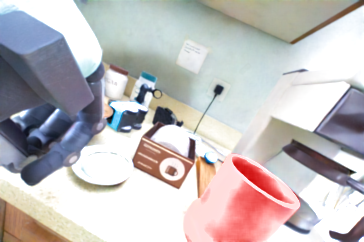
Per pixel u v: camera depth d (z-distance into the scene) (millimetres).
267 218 163
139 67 739
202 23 639
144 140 284
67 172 228
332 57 578
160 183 298
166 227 220
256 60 631
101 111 122
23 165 108
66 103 60
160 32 681
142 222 211
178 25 659
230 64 655
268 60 623
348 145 215
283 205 157
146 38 699
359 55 561
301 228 280
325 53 579
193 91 714
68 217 177
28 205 186
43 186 195
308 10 403
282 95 346
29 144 113
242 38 623
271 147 373
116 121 389
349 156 648
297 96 284
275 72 628
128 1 676
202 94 709
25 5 53
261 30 603
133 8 679
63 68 52
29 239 274
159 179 305
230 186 183
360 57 561
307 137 351
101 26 728
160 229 213
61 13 70
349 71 201
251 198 165
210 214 198
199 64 678
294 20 463
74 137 120
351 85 204
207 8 622
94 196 213
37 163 104
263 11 490
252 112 684
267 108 383
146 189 268
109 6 698
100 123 130
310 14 413
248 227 171
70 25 73
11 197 189
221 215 186
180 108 727
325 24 421
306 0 377
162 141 294
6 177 185
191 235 209
